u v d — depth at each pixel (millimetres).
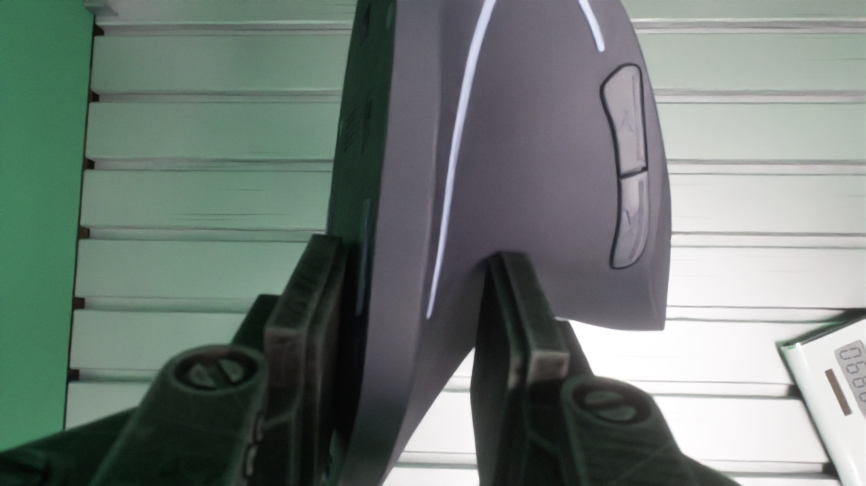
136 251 449
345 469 101
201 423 66
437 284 103
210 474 59
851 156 432
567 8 115
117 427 72
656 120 121
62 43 433
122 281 448
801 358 404
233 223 448
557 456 77
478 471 105
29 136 401
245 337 94
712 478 75
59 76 430
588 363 97
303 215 446
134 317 445
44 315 418
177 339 441
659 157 122
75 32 447
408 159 94
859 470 395
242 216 448
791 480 413
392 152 94
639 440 71
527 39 113
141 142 457
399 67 95
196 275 445
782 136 436
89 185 456
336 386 110
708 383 433
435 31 97
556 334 87
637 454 68
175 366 75
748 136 437
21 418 397
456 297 120
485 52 108
